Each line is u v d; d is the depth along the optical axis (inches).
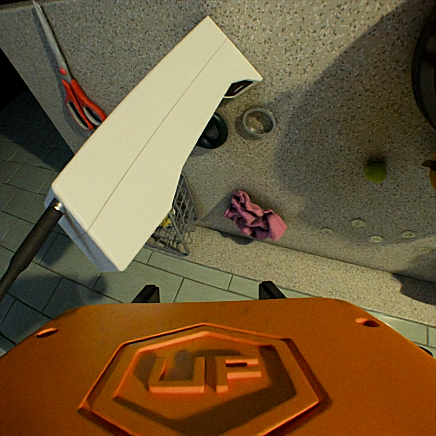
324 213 17.23
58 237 27.86
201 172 18.45
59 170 34.42
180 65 8.10
